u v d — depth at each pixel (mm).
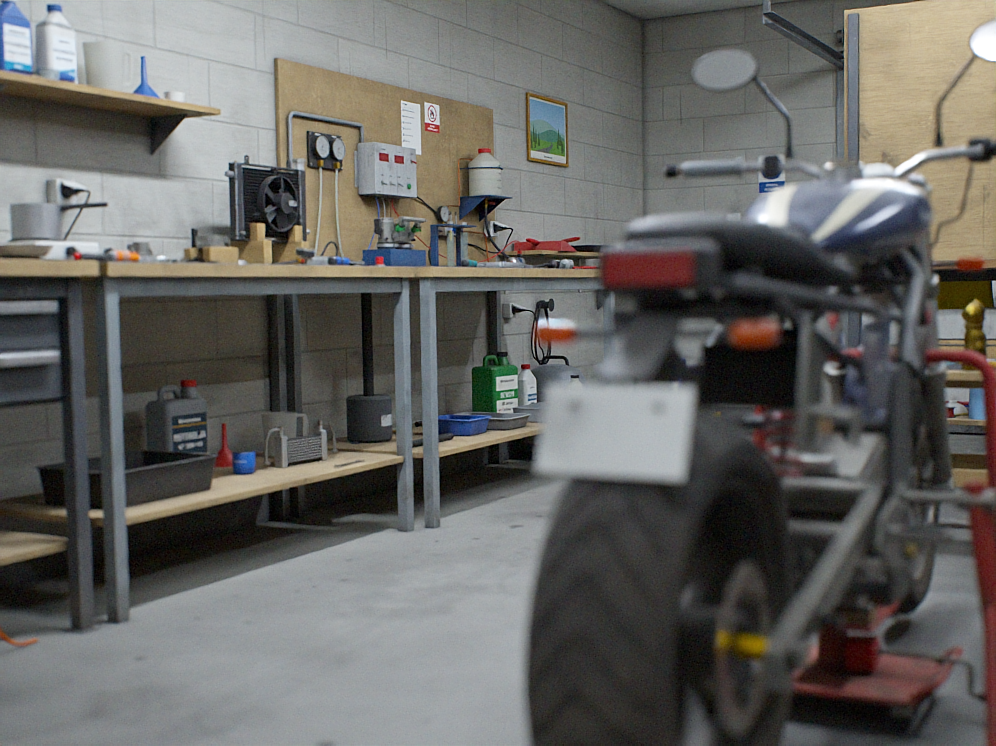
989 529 2067
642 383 1942
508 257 5848
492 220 6030
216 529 4402
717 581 1910
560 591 1502
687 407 1511
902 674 2463
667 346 1605
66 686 2707
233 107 4444
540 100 6477
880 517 2004
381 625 3160
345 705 2549
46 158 3730
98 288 3176
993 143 2488
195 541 4290
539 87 6479
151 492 3465
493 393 5435
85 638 3087
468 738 2348
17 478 3657
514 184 6261
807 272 1890
